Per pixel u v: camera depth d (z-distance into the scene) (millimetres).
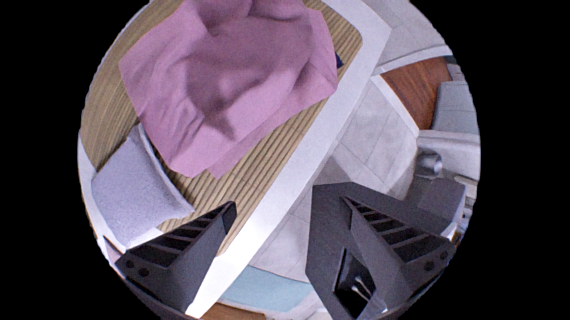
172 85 148
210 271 197
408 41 627
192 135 149
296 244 1194
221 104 150
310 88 183
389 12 536
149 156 149
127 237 134
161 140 154
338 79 206
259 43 140
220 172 182
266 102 152
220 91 154
